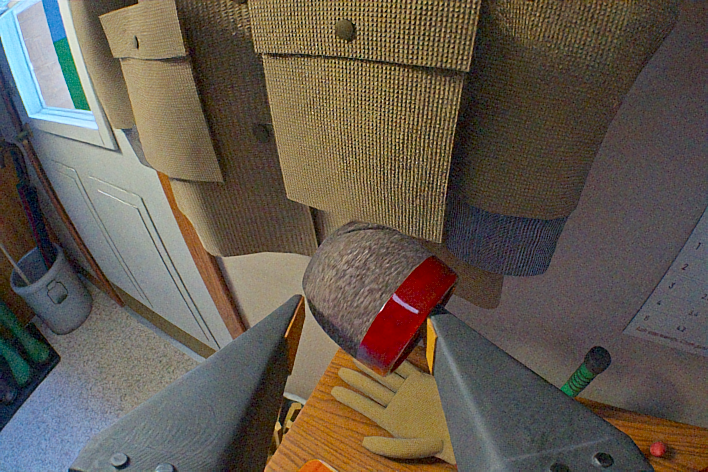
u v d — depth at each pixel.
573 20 0.143
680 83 0.198
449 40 0.152
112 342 1.372
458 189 0.235
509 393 0.093
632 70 0.147
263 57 0.211
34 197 1.136
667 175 0.244
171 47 0.224
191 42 0.236
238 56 0.240
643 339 0.354
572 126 0.178
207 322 0.998
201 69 0.249
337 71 0.192
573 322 0.391
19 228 1.298
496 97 0.187
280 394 0.121
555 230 0.231
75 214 1.063
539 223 0.225
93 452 0.062
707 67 0.179
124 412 1.134
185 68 0.237
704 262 0.262
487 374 0.103
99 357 1.308
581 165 0.196
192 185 0.326
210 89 0.260
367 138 0.211
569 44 0.151
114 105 0.346
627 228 0.292
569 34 0.148
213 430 0.077
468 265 0.296
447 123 0.185
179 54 0.226
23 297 1.179
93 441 0.065
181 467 0.064
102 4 0.252
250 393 0.094
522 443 0.072
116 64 0.307
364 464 0.395
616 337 0.373
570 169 0.197
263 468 0.092
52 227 1.468
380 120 0.199
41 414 1.062
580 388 0.359
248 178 0.319
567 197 0.210
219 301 0.787
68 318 1.354
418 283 0.156
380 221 0.253
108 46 0.289
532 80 0.169
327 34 0.177
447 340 0.128
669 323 0.320
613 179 0.273
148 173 0.627
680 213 0.255
